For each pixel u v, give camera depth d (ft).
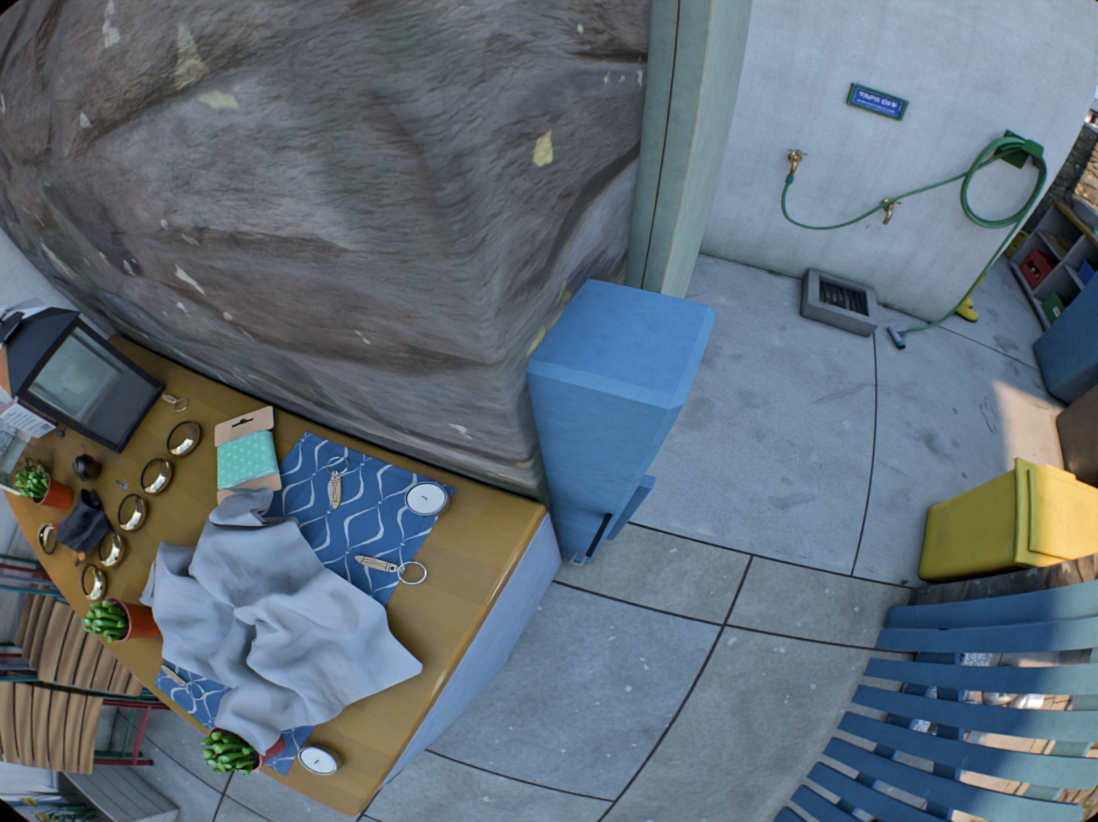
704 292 5.842
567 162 0.482
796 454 4.341
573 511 1.622
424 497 1.219
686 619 3.419
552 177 0.468
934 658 2.079
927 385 4.834
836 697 2.746
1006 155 2.496
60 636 1.502
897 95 2.660
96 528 1.142
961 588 2.594
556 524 2.070
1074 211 4.157
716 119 0.915
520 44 0.258
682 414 4.685
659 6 0.414
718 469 4.290
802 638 3.202
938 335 5.398
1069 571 1.472
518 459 0.971
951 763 0.982
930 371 4.975
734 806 2.078
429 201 0.331
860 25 1.959
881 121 3.115
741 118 3.941
